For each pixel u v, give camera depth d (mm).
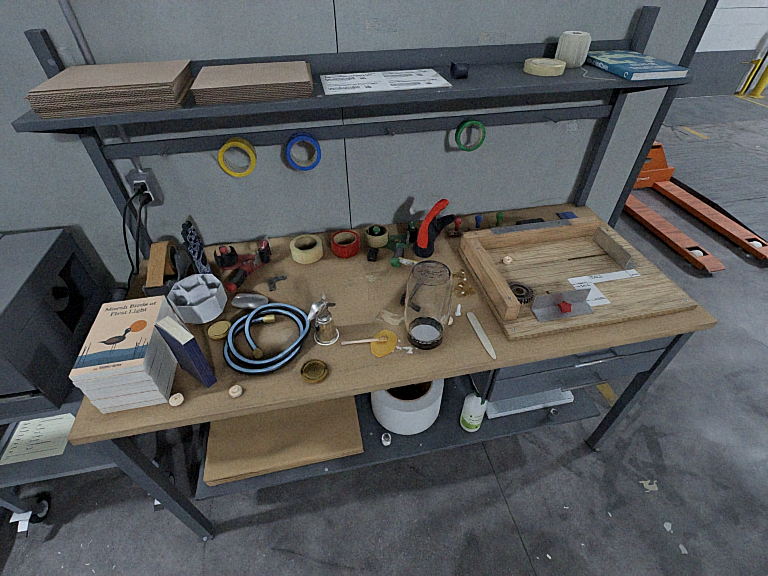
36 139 1107
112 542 1491
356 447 1497
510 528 1523
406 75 1085
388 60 1132
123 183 1240
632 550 1463
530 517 1552
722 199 3264
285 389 974
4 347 881
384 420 1568
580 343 1078
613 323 1133
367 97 955
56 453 1383
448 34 1148
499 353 1054
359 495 1618
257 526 1533
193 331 1119
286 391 969
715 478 1655
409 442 1562
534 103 1346
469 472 1686
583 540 1489
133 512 1570
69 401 1061
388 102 973
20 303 945
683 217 3212
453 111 1306
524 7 1140
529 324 1109
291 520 1549
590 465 1704
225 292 1242
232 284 1207
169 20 993
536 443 1781
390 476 1675
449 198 1537
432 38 1146
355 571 1421
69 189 1217
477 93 1003
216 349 1069
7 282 968
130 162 1202
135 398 911
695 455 1731
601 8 1184
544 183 1583
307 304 1200
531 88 1024
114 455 1005
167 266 1207
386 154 1360
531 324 1109
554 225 1372
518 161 1488
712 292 2530
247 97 920
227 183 1311
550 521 1540
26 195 1202
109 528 1527
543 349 1063
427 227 1280
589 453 1744
